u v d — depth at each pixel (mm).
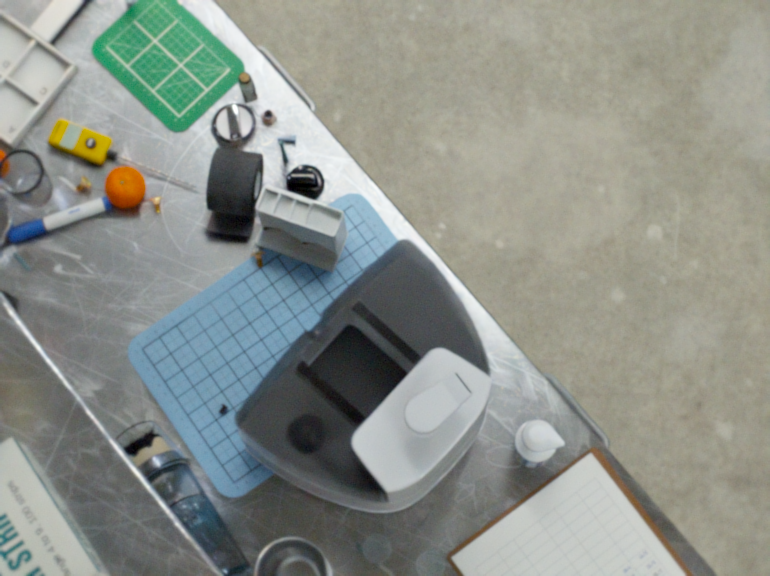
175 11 2035
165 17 2033
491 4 2986
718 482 2753
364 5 2989
